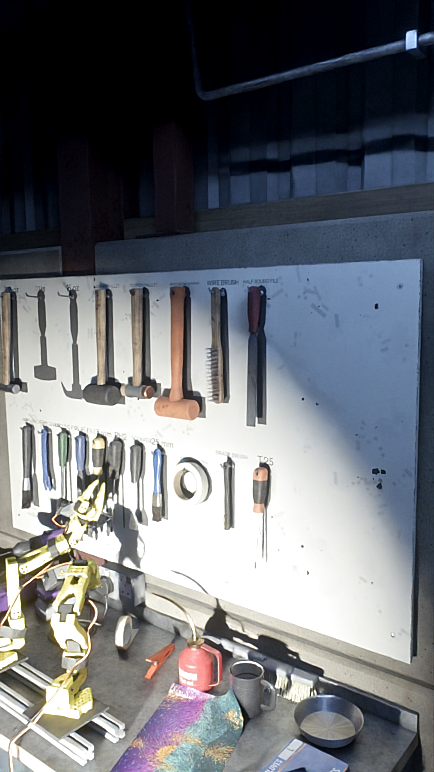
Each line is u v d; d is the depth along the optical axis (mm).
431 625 1341
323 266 1360
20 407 2087
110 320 1779
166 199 1704
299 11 1583
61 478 1938
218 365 1519
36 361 2007
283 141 1676
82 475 1887
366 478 1355
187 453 1660
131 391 1680
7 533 2305
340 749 1328
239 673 1488
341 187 1582
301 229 1422
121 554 1864
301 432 1440
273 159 1690
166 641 1757
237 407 1543
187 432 1651
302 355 1416
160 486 1733
